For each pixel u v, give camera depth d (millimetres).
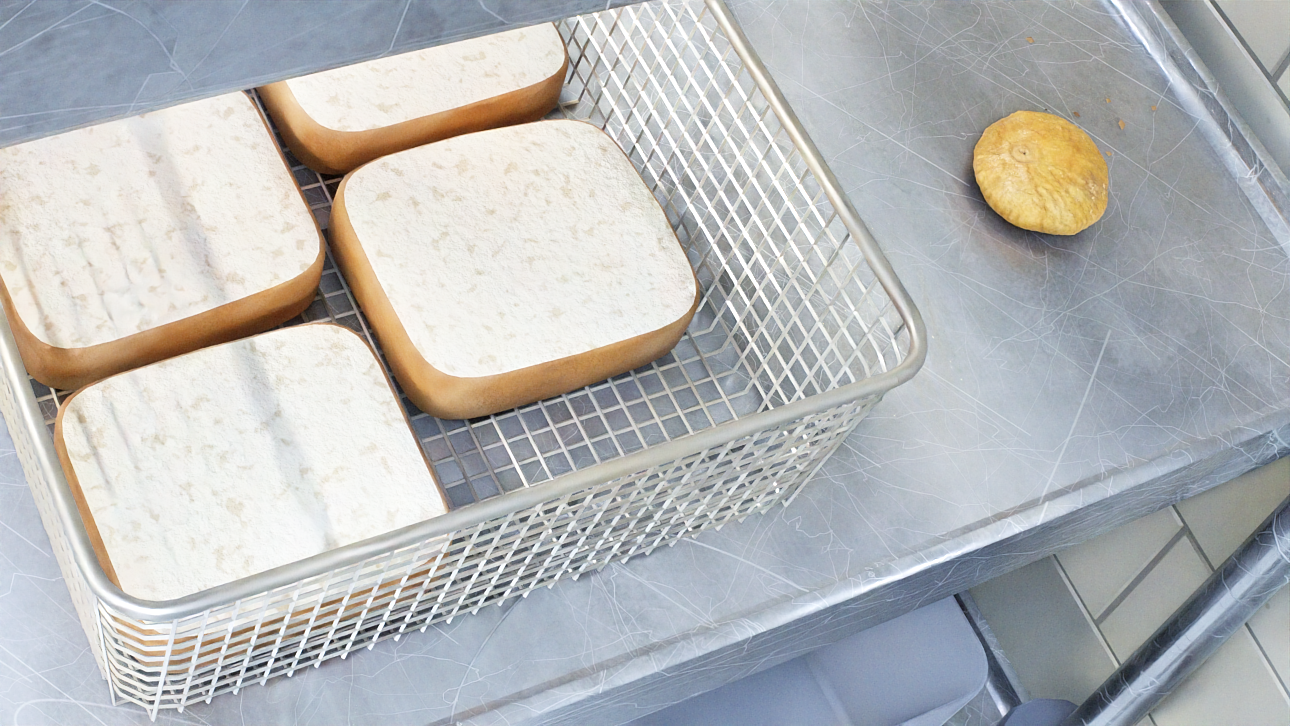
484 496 584
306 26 254
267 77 259
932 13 744
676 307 608
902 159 699
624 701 565
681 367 624
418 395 584
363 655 547
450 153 617
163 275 567
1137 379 673
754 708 937
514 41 649
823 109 702
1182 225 719
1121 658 988
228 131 600
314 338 569
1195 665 828
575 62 684
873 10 737
